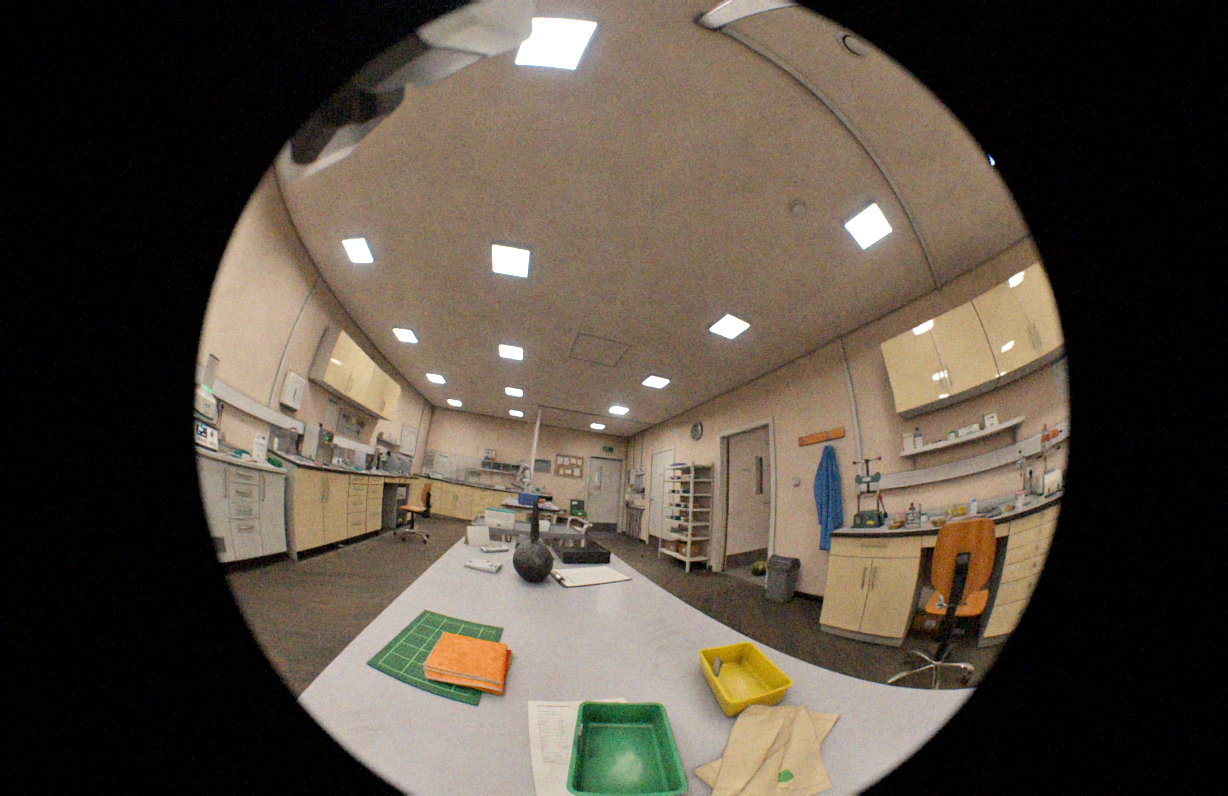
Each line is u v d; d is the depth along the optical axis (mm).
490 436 6251
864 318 1815
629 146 888
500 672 284
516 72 393
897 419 1552
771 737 137
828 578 1402
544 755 130
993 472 564
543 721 203
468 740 111
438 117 488
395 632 277
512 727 171
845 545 1369
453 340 2772
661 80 511
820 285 1621
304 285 941
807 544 2204
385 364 3140
